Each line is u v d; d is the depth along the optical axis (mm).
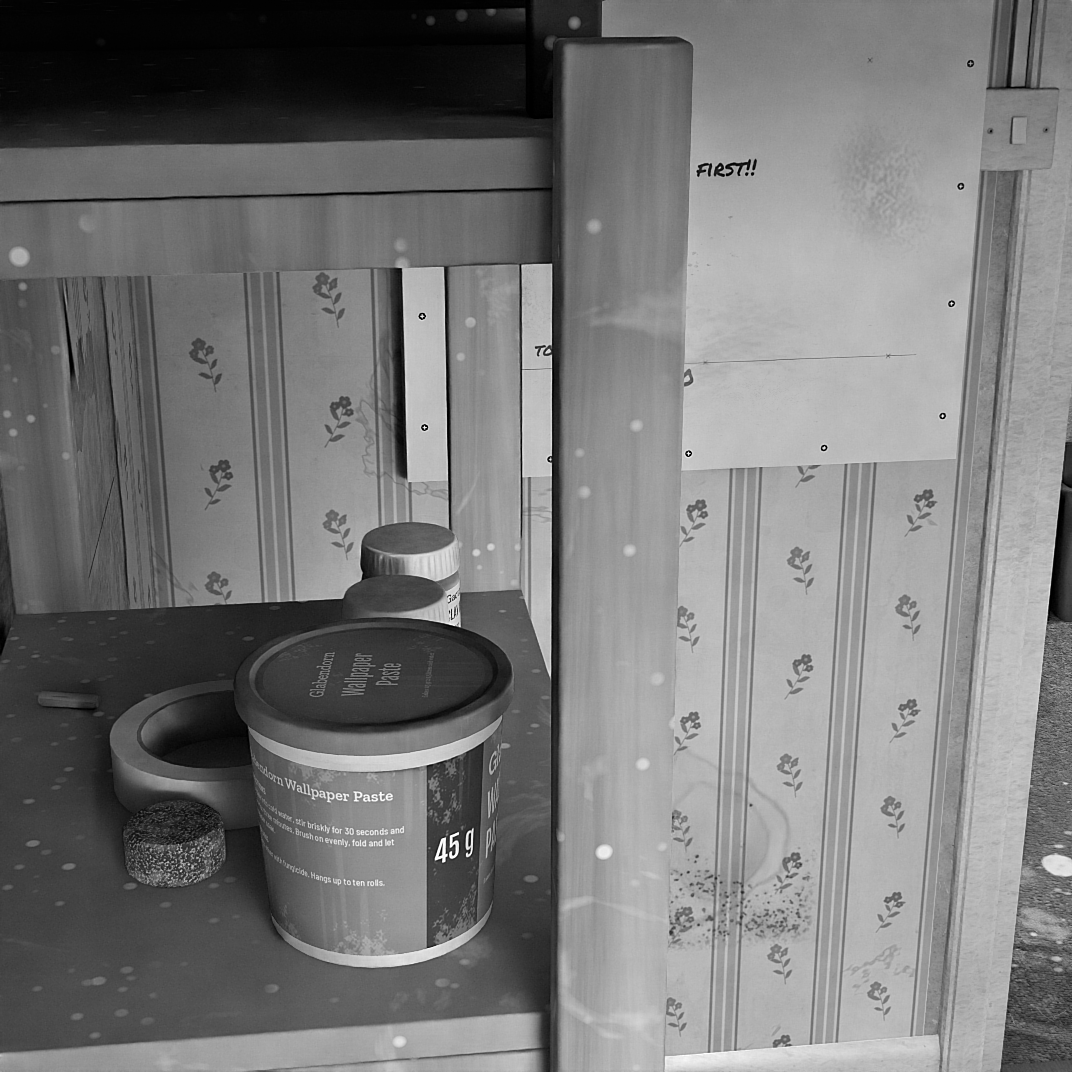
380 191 578
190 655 990
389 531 995
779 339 1983
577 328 580
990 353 2090
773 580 2153
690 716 2201
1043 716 3484
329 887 704
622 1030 673
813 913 2319
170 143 568
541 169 582
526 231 588
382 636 755
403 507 2065
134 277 1940
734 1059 2373
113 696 943
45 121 611
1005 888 2345
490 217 585
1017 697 2241
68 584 1040
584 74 553
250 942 734
